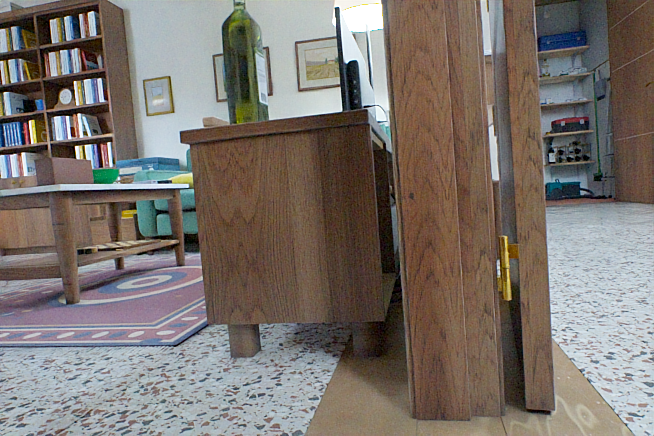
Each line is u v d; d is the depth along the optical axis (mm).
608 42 4573
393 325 1120
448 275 635
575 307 1142
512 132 625
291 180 909
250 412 727
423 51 618
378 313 895
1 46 3894
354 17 2658
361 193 883
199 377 889
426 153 628
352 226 892
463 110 626
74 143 3948
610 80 4593
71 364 1023
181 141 937
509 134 658
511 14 612
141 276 2196
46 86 3851
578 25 5806
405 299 655
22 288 2121
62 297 1815
